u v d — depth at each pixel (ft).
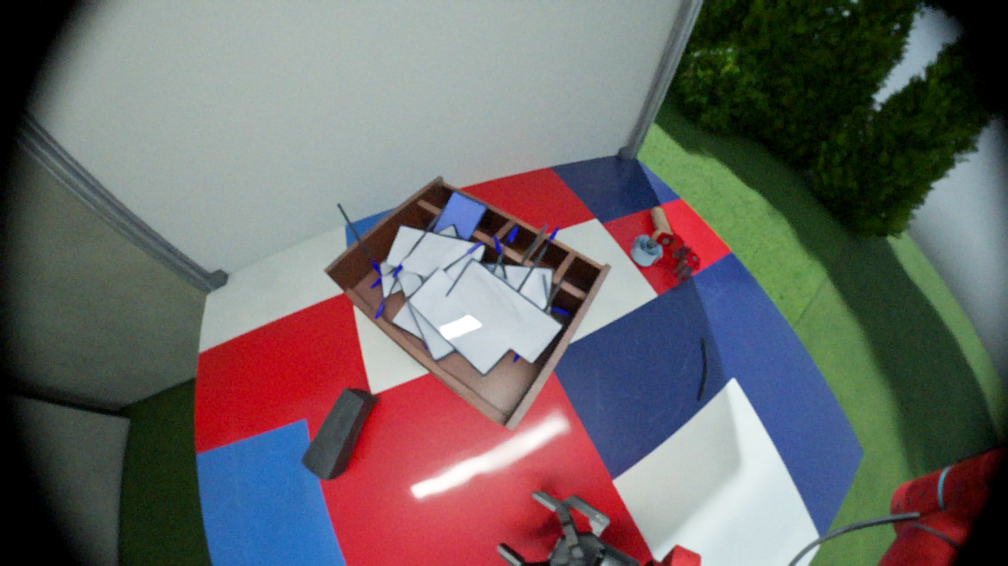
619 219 2.278
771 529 0.964
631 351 1.631
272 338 1.492
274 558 0.799
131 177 0.751
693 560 0.563
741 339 1.704
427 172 2.060
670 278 1.966
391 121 1.563
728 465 1.226
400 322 1.325
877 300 6.013
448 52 1.337
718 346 1.668
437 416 1.365
